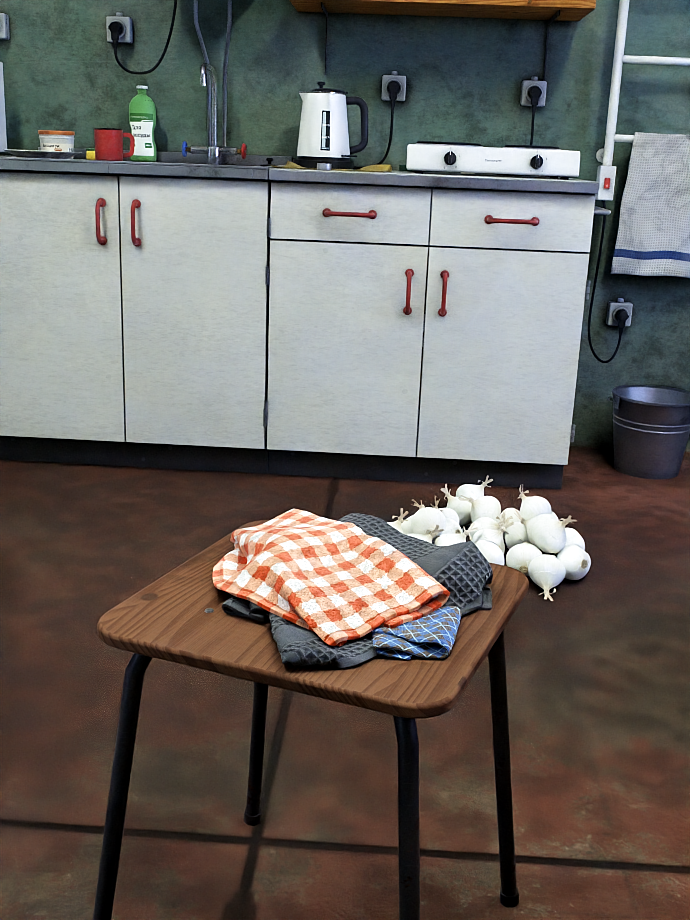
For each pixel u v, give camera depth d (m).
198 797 1.460
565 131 3.070
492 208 2.625
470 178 2.584
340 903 1.263
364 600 0.978
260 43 3.047
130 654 1.864
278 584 0.982
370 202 2.638
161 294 2.740
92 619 1.996
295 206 2.652
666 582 2.281
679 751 1.621
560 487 2.903
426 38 3.016
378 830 1.404
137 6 3.036
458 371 2.754
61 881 1.281
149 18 3.044
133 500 2.676
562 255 2.649
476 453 2.818
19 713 1.656
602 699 1.771
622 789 1.517
